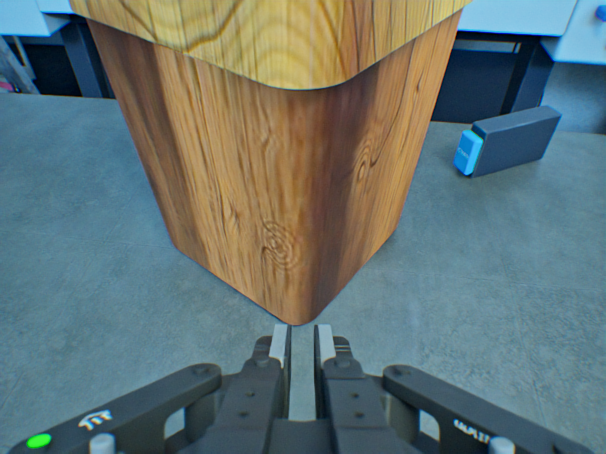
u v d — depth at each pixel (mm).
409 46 298
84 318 437
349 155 304
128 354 409
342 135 280
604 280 475
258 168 296
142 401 114
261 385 112
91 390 383
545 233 528
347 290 464
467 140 567
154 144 373
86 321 435
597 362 405
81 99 761
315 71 222
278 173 285
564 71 1486
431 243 515
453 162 606
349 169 316
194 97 293
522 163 624
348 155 303
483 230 531
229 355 409
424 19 279
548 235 525
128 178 601
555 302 454
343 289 465
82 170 613
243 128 279
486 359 407
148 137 372
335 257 387
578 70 1477
